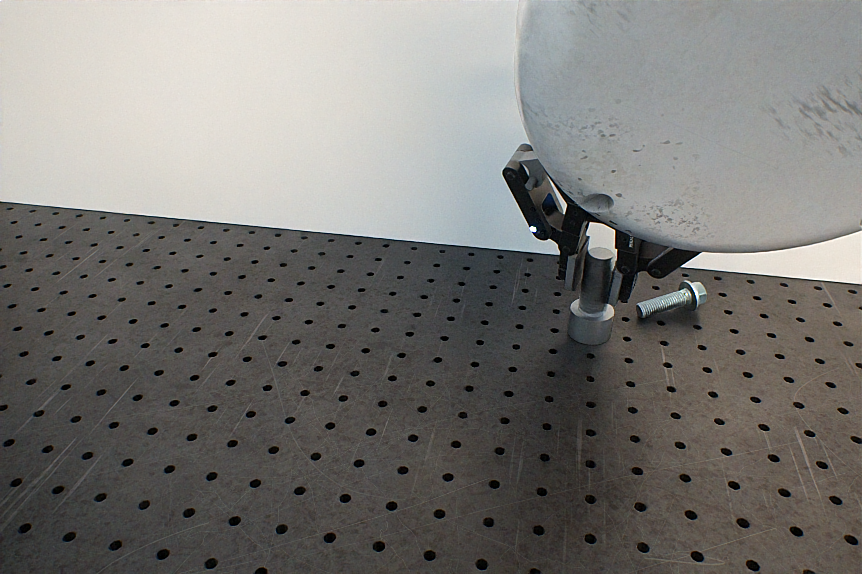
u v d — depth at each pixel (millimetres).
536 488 356
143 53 550
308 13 506
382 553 321
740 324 485
